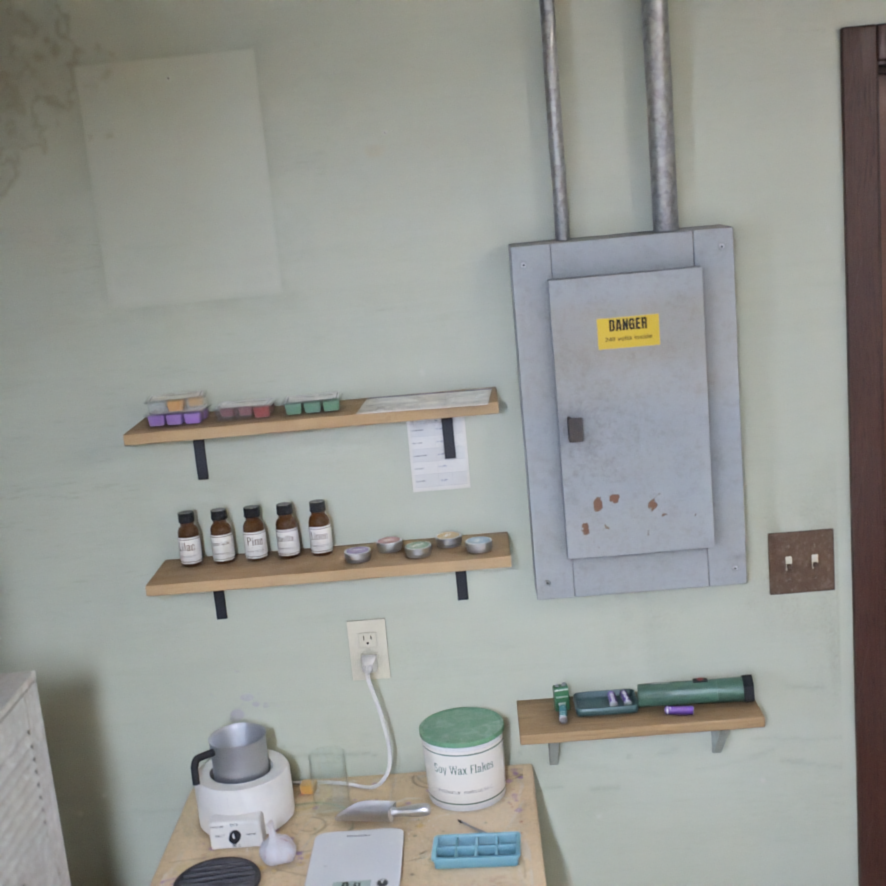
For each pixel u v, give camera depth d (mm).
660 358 2075
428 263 2170
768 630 2296
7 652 2347
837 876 2399
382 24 2088
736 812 2376
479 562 2127
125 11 2095
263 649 2332
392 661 2330
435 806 2226
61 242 2180
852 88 2074
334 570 2139
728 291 2072
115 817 2414
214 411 2232
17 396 2241
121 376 2228
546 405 2122
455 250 2164
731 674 2317
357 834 2121
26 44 2110
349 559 2168
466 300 2182
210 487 2267
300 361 2213
